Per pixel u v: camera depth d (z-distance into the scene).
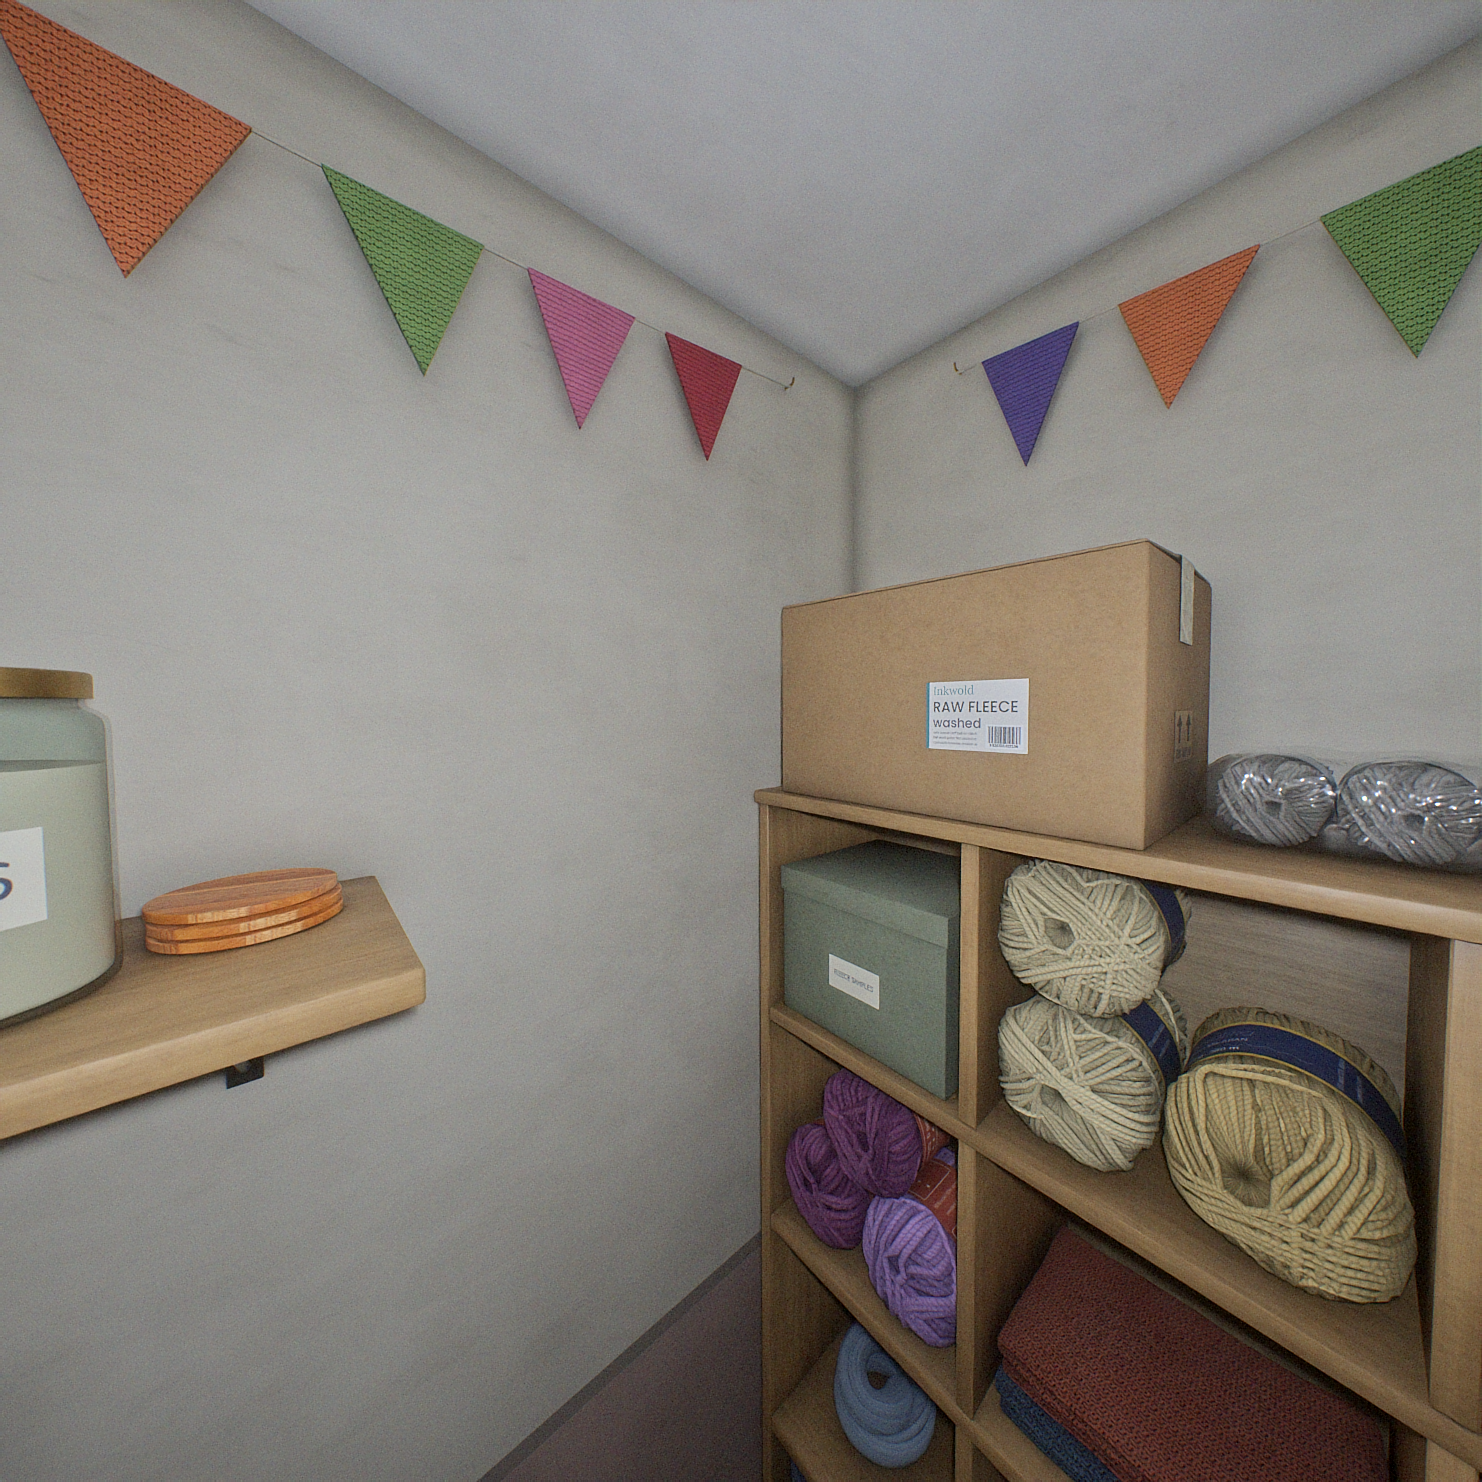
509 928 0.570
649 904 0.684
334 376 0.461
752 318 0.762
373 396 0.480
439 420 0.515
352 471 0.471
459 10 0.425
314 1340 0.469
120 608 0.385
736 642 0.769
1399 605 0.484
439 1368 0.536
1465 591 0.456
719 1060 0.768
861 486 0.925
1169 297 0.587
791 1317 0.768
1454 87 0.453
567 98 0.487
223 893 0.373
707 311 0.720
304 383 0.448
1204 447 0.582
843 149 0.532
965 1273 0.520
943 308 0.745
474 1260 0.555
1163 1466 0.443
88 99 0.359
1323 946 0.514
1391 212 0.470
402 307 0.474
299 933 0.360
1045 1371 0.505
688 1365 0.744
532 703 0.580
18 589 0.355
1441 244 0.451
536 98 0.487
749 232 0.625
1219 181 0.566
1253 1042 0.433
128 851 0.390
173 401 0.399
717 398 0.714
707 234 0.627
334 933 0.359
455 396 0.523
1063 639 0.442
